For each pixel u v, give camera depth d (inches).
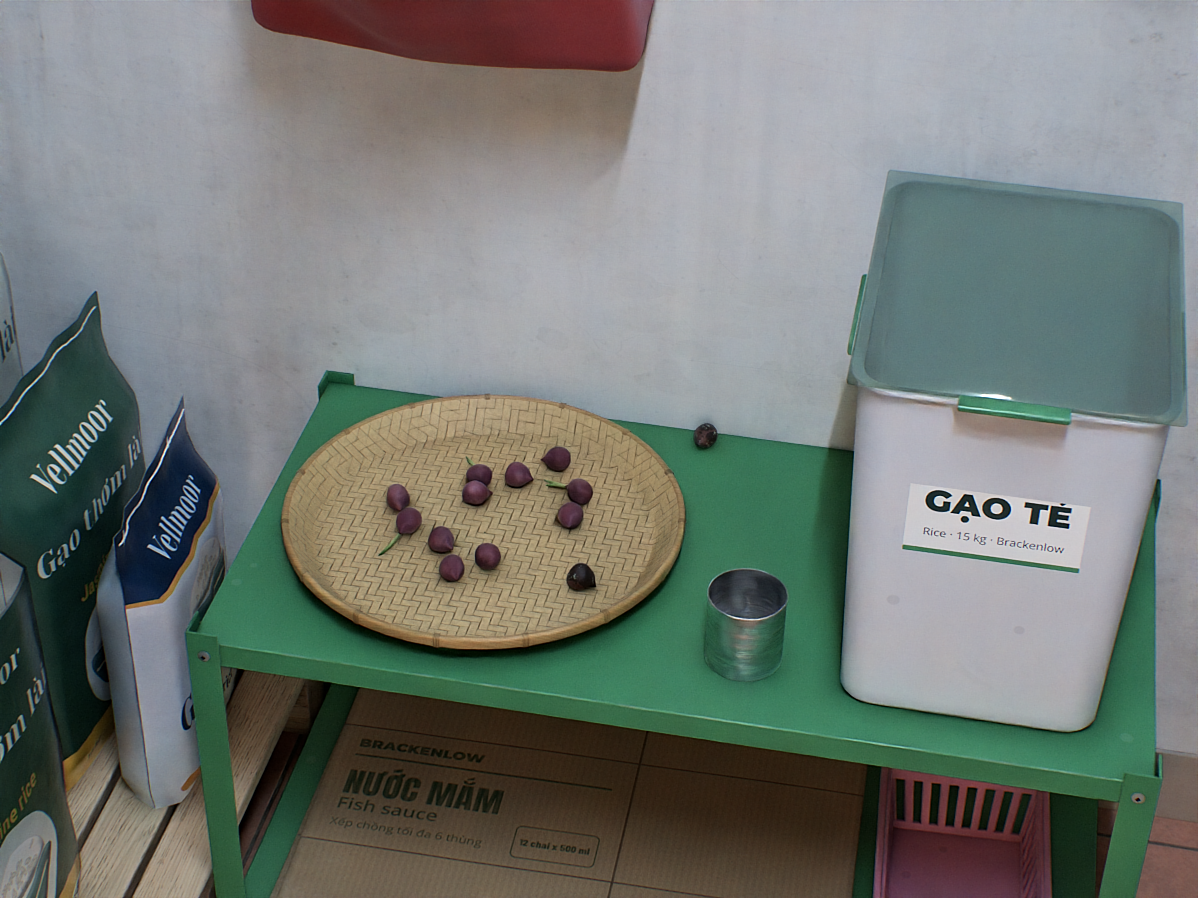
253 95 89.32
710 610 80.70
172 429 92.16
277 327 95.76
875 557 76.31
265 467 100.42
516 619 83.84
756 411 93.39
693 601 85.09
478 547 85.89
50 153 92.86
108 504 92.67
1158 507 90.56
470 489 88.80
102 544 92.64
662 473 89.72
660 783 97.83
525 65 79.29
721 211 88.18
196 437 100.19
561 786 97.53
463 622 83.64
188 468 93.10
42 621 89.26
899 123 84.46
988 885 94.15
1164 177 83.60
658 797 97.14
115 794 95.37
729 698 80.73
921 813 96.28
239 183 91.88
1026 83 82.51
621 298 91.46
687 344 92.13
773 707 80.39
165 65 89.31
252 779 96.30
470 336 94.04
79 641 92.14
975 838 96.34
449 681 81.32
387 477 90.85
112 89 90.45
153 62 89.34
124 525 86.66
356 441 91.48
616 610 82.67
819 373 91.68
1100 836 100.56
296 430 98.83
